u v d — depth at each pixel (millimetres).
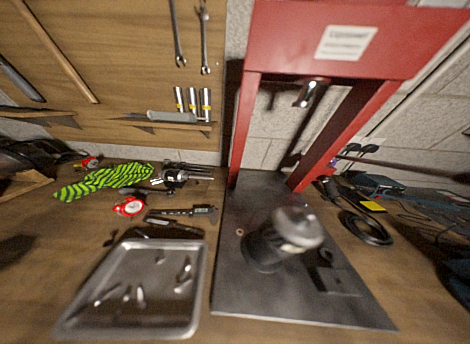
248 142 527
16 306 182
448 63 303
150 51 327
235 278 220
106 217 327
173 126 339
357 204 427
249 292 205
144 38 310
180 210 363
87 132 531
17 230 282
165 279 218
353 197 461
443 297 221
